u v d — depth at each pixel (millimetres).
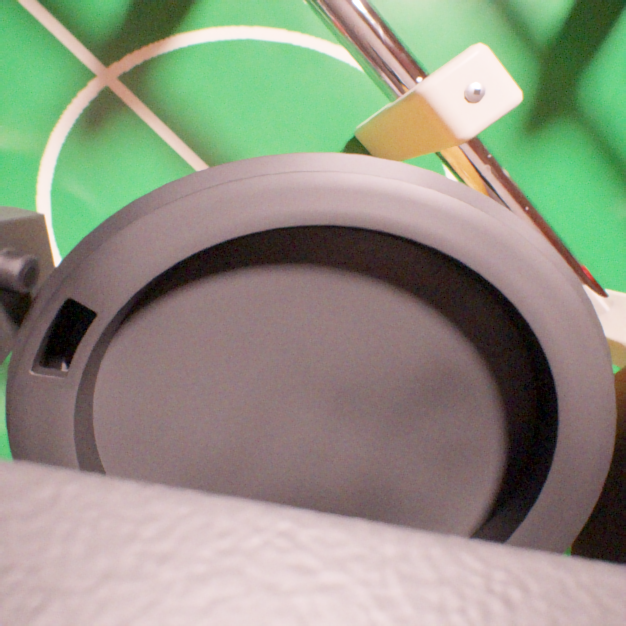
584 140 257
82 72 221
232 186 58
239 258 66
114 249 58
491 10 234
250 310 67
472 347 69
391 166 67
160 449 67
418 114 148
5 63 217
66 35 217
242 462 68
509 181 176
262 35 226
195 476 68
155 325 66
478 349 69
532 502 64
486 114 142
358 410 68
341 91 236
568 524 64
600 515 73
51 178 232
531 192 261
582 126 254
